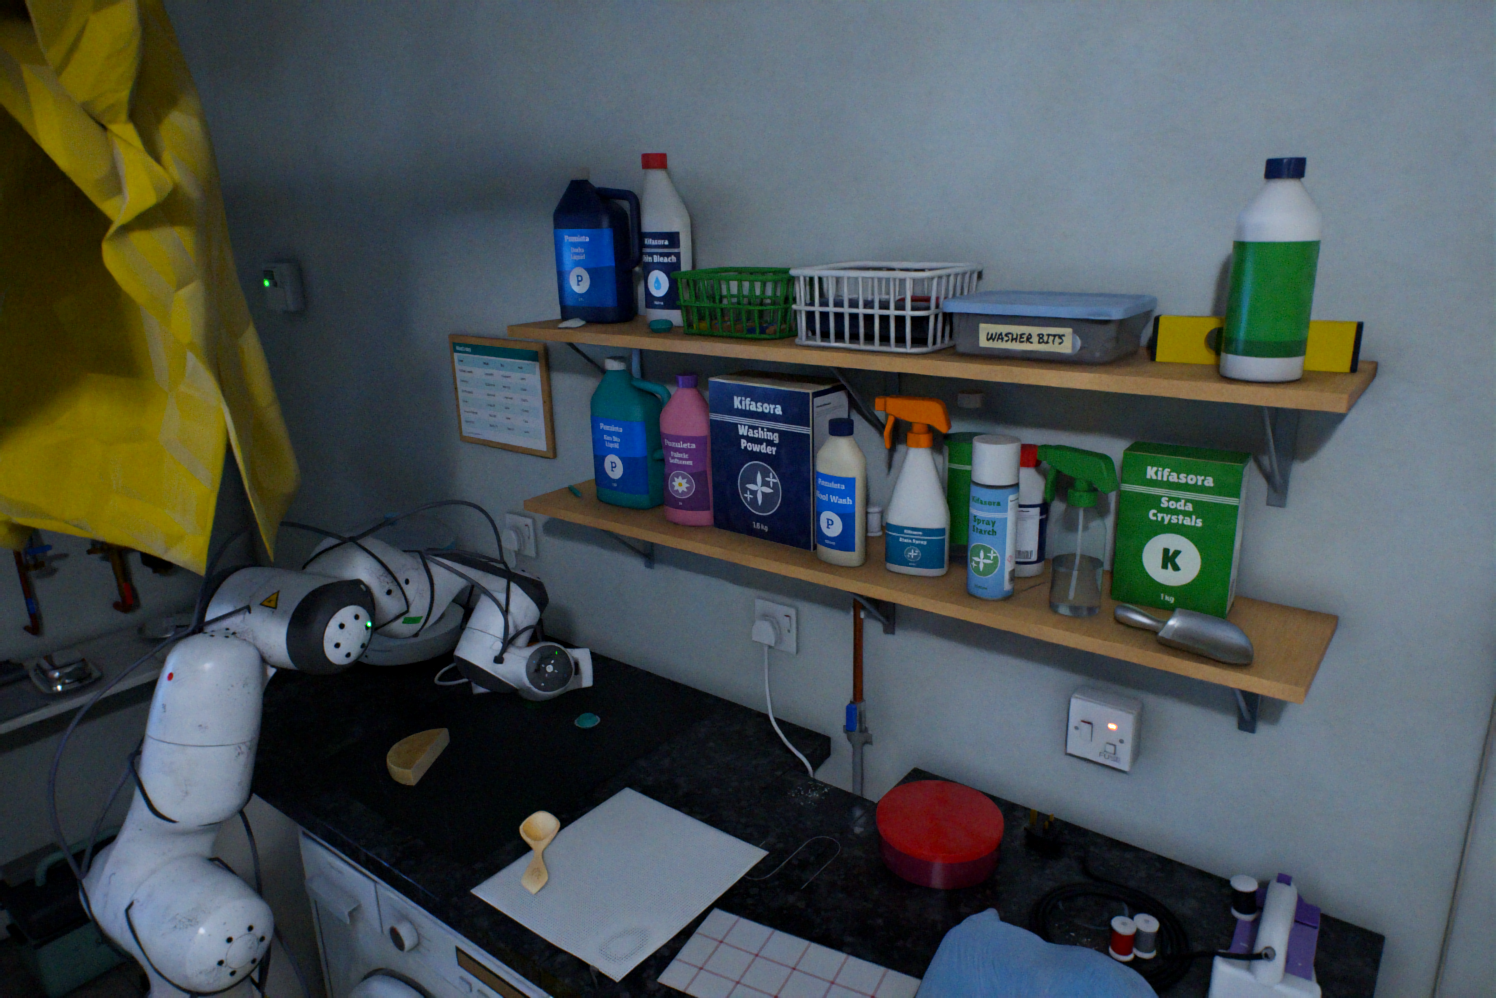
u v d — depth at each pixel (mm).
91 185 579
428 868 1368
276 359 2549
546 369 1893
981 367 1111
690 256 1509
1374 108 1012
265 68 2256
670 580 1832
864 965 1172
